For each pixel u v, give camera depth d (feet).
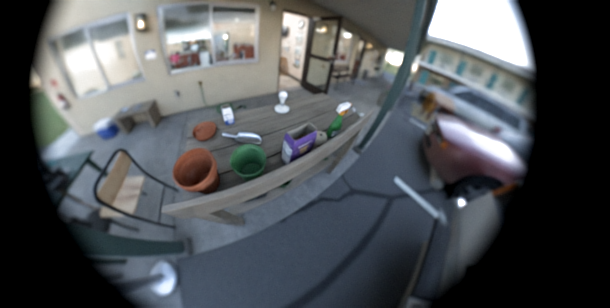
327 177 3.755
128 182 1.198
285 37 13.276
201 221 1.949
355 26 11.269
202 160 1.132
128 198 0.934
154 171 2.685
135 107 3.774
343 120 2.545
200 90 6.522
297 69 12.719
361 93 11.802
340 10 7.985
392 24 6.801
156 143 3.800
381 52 19.771
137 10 2.391
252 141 1.843
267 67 8.423
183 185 0.749
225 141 1.769
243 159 1.380
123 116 3.115
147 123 4.706
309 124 1.485
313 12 7.857
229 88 7.623
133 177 1.365
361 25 10.891
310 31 8.892
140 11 2.515
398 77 2.828
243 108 7.504
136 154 2.884
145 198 1.752
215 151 1.558
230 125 2.129
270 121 2.361
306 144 1.349
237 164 1.263
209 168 1.192
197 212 0.698
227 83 7.376
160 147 3.701
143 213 1.358
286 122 2.373
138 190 1.203
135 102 4.091
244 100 8.435
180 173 0.845
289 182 2.816
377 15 6.357
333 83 13.745
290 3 6.647
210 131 1.877
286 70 14.270
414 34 2.000
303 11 7.432
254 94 8.963
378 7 5.033
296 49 11.912
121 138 3.126
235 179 1.235
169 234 1.283
